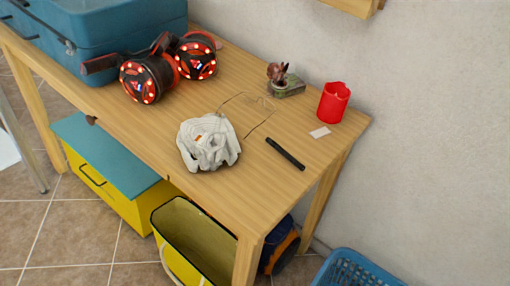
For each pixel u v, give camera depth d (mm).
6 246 1387
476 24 751
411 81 903
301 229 1533
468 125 867
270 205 746
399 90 937
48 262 1362
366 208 1234
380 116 1013
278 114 971
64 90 961
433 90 879
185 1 1033
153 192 1354
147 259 1422
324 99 932
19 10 981
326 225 1425
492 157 870
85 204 1567
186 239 1453
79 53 875
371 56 939
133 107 915
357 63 975
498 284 1045
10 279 1301
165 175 888
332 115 946
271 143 867
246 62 1145
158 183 1350
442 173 978
